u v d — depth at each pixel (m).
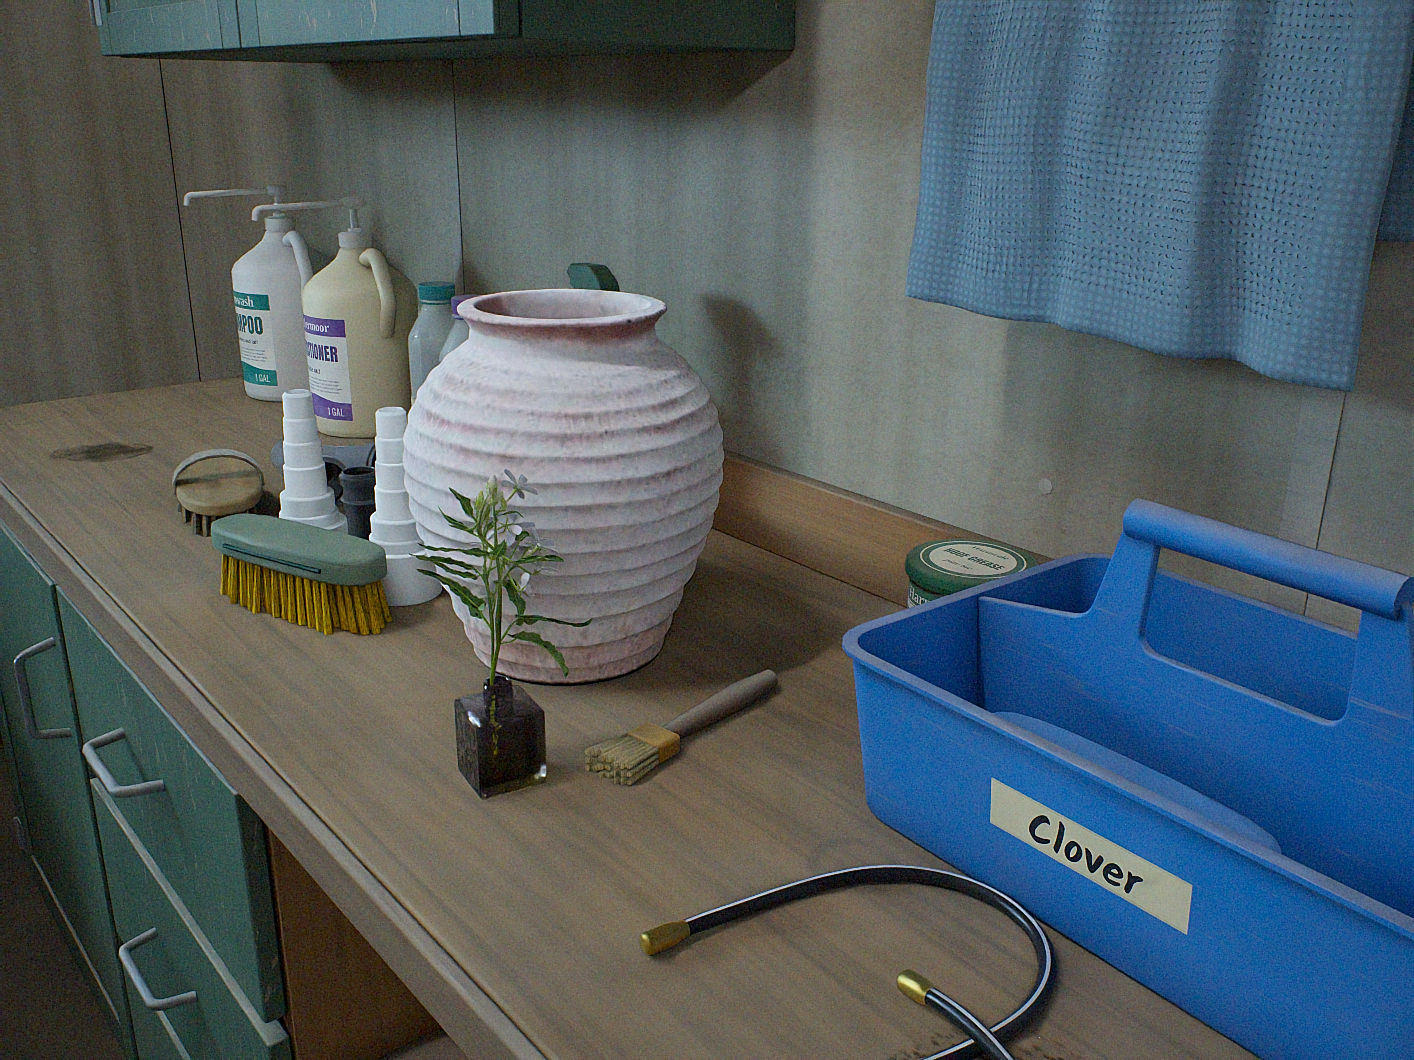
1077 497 1.023
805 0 1.142
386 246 1.909
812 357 1.231
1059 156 0.860
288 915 1.033
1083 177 0.841
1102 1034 0.641
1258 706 0.724
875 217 1.130
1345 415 0.842
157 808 1.206
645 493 0.925
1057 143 0.858
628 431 0.914
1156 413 0.951
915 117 1.072
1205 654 0.902
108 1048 1.831
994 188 0.894
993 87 0.880
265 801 0.879
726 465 1.337
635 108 1.368
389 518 1.149
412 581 1.157
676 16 1.068
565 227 1.521
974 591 0.884
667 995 0.665
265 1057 1.074
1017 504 1.072
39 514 1.400
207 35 1.432
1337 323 0.735
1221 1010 0.632
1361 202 0.710
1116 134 0.820
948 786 0.754
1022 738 0.683
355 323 1.663
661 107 1.333
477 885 0.755
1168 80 0.794
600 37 1.026
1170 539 0.740
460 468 0.915
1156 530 0.746
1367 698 0.671
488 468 0.907
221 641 1.084
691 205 1.328
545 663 0.995
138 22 1.608
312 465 1.209
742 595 1.198
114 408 1.867
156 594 1.183
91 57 2.454
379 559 1.087
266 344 1.881
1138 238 0.822
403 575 1.152
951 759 0.745
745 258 1.278
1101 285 0.848
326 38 1.195
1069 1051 0.629
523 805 0.840
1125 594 0.783
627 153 1.395
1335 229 0.721
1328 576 0.667
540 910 0.733
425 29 1.047
